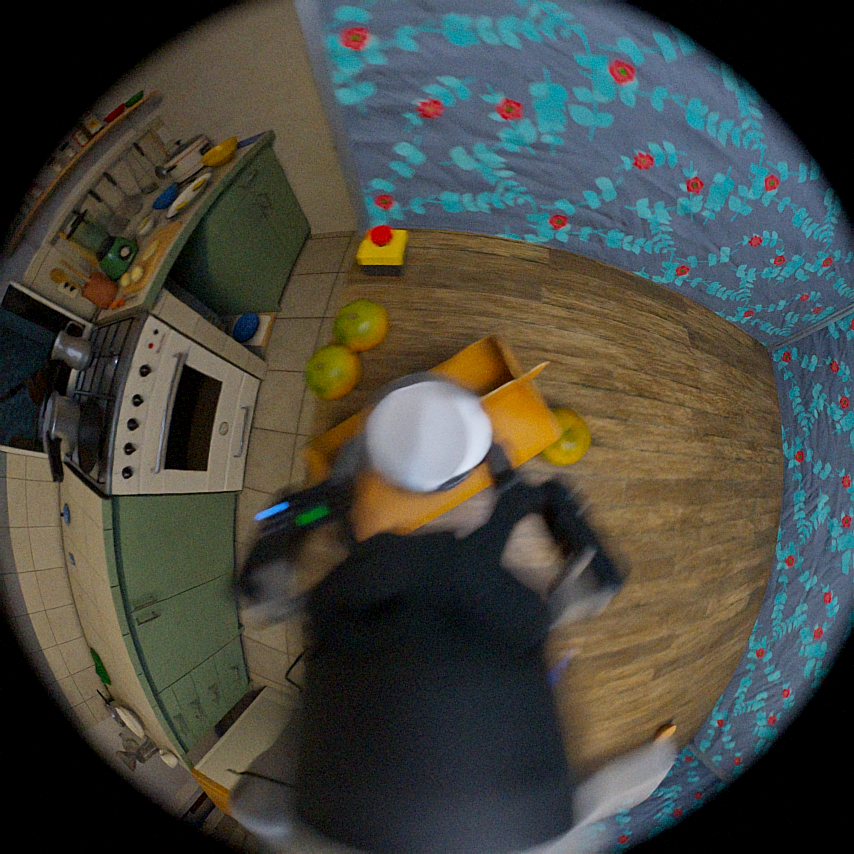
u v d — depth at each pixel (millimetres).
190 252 808
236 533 1254
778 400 398
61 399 356
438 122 228
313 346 1409
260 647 1136
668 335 424
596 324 426
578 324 426
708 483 375
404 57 120
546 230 415
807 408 273
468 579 70
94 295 416
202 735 433
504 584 76
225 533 1102
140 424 592
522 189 334
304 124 697
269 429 1342
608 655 330
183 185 615
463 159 293
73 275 332
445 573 81
